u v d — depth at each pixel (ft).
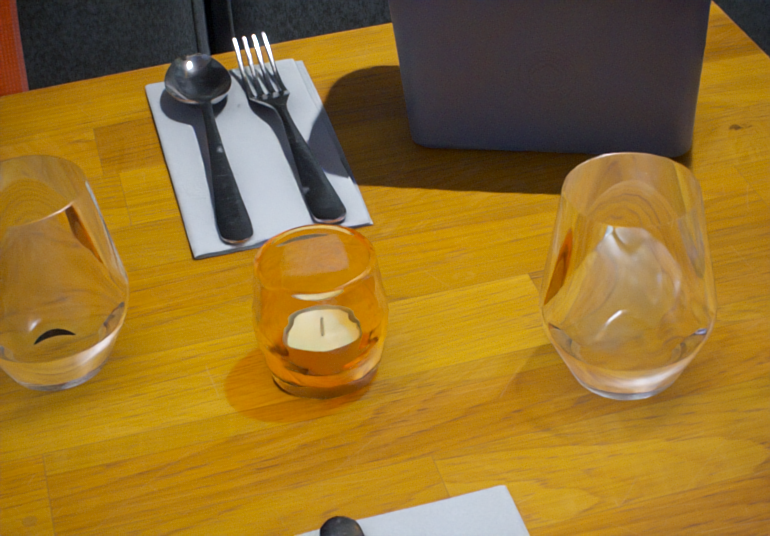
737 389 2.506
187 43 4.472
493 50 2.955
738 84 3.272
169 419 2.534
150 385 2.604
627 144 3.037
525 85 2.990
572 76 2.960
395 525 2.296
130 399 2.579
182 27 4.437
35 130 3.297
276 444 2.471
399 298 2.752
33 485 2.427
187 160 3.133
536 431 2.458
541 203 2.959
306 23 4.503
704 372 2.544
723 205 2.919
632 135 3.023
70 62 4.398
